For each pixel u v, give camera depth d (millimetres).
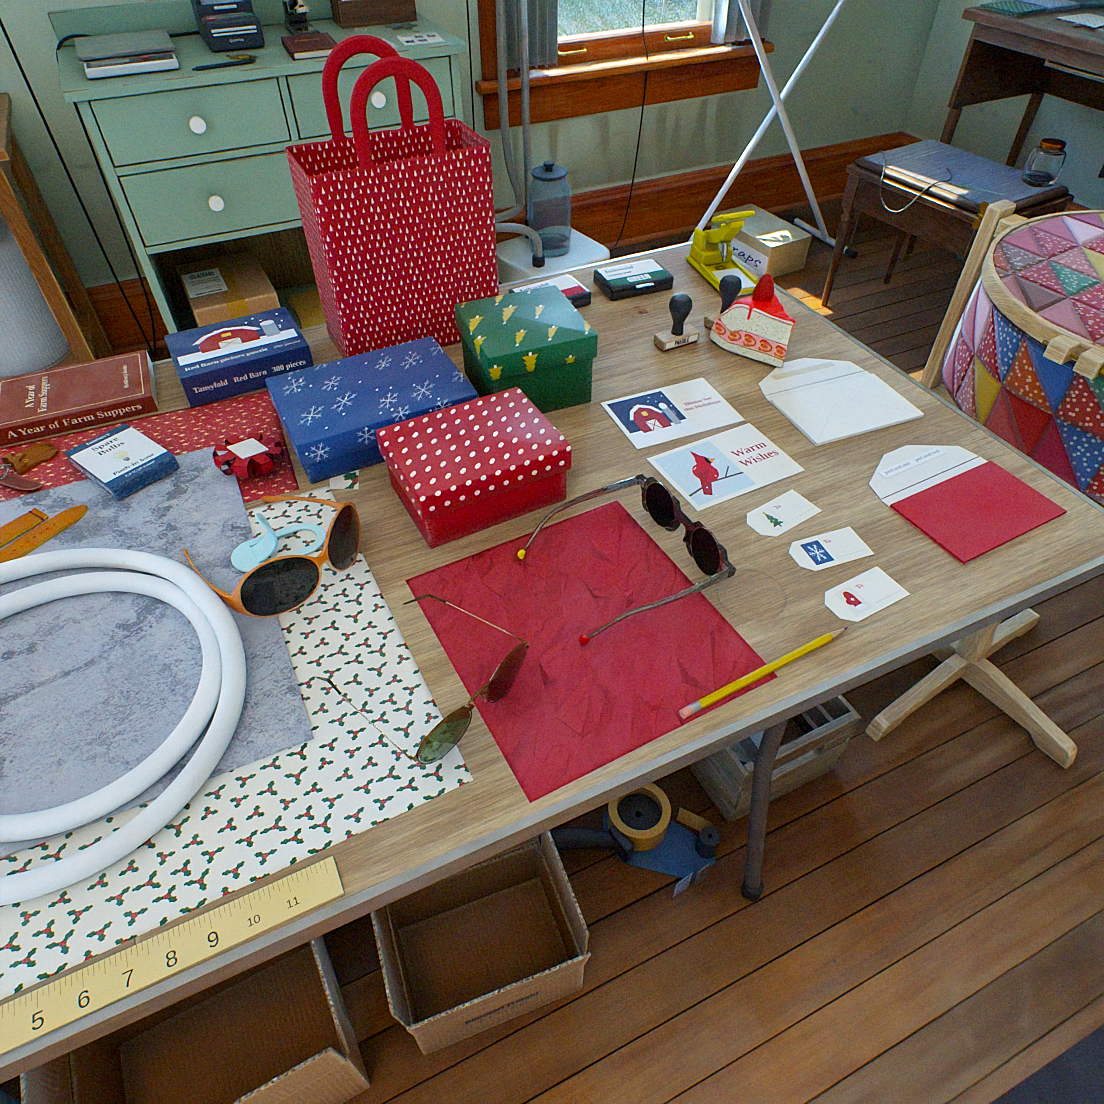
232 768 577
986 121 2843
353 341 934
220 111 1749
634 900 1231
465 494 711
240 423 885
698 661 646
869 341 2420
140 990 474
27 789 564
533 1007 1115
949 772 1384
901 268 2769
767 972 1156
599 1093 1051
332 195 817
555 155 2606
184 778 551
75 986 473
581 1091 1053
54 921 503
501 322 865
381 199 844
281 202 1928
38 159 2010
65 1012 463
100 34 1867
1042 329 899
